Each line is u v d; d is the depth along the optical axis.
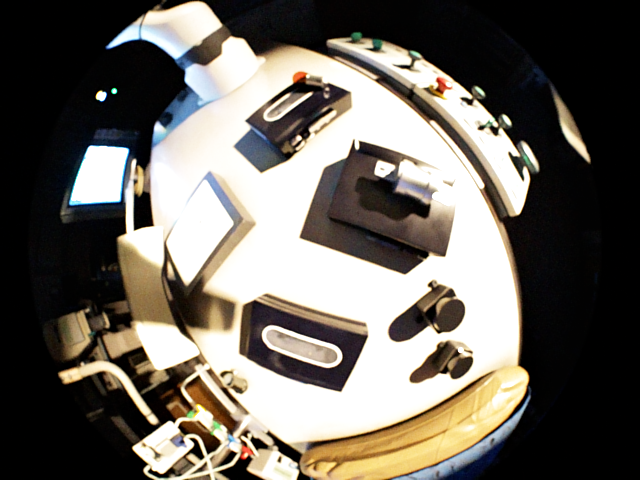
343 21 0.667
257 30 0.591
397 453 0.074
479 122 0.116
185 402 0.831
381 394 0.145
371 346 0.153
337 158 0.167
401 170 0.099
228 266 0.190
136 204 1.587
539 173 0.502
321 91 0.142
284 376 0.139
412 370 0.140
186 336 0.181
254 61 0.187
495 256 0.123
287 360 0.139
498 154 0.113
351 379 0.155
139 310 0.127
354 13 0.531
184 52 0.082
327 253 0.166
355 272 0.160
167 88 0.856
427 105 0.152
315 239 0.169
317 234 0.169
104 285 0.560
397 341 0.147
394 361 0.146
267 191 0.182
